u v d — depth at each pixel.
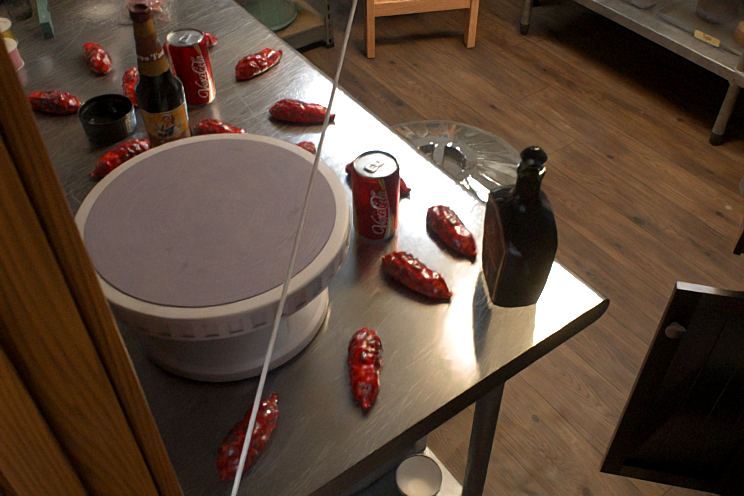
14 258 0.377
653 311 2.135
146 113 1.047
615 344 2.050
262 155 0.935
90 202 0.872
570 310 0.967
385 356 0.913
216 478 0.799
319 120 1.256
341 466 0.809
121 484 0.540
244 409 0.860
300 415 0.854
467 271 1.016
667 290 2.192
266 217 0.853
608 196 2.491
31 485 0.466
